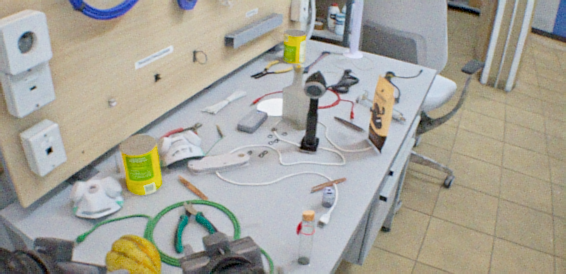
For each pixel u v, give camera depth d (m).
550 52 4.457
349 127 1.123
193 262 0.563
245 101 1.220
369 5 1.689
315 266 0.722
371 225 1.368
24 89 0.626
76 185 0.786
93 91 0.824
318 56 1.545
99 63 0.816
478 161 2.417
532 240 1.853
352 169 0.966
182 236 0.765
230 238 0.664
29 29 0.585
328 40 3.943
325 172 0.952
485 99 3.161
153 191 0.861
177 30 1.008
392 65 1.515
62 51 0.721
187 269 0.550
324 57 1.540
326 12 3.814
